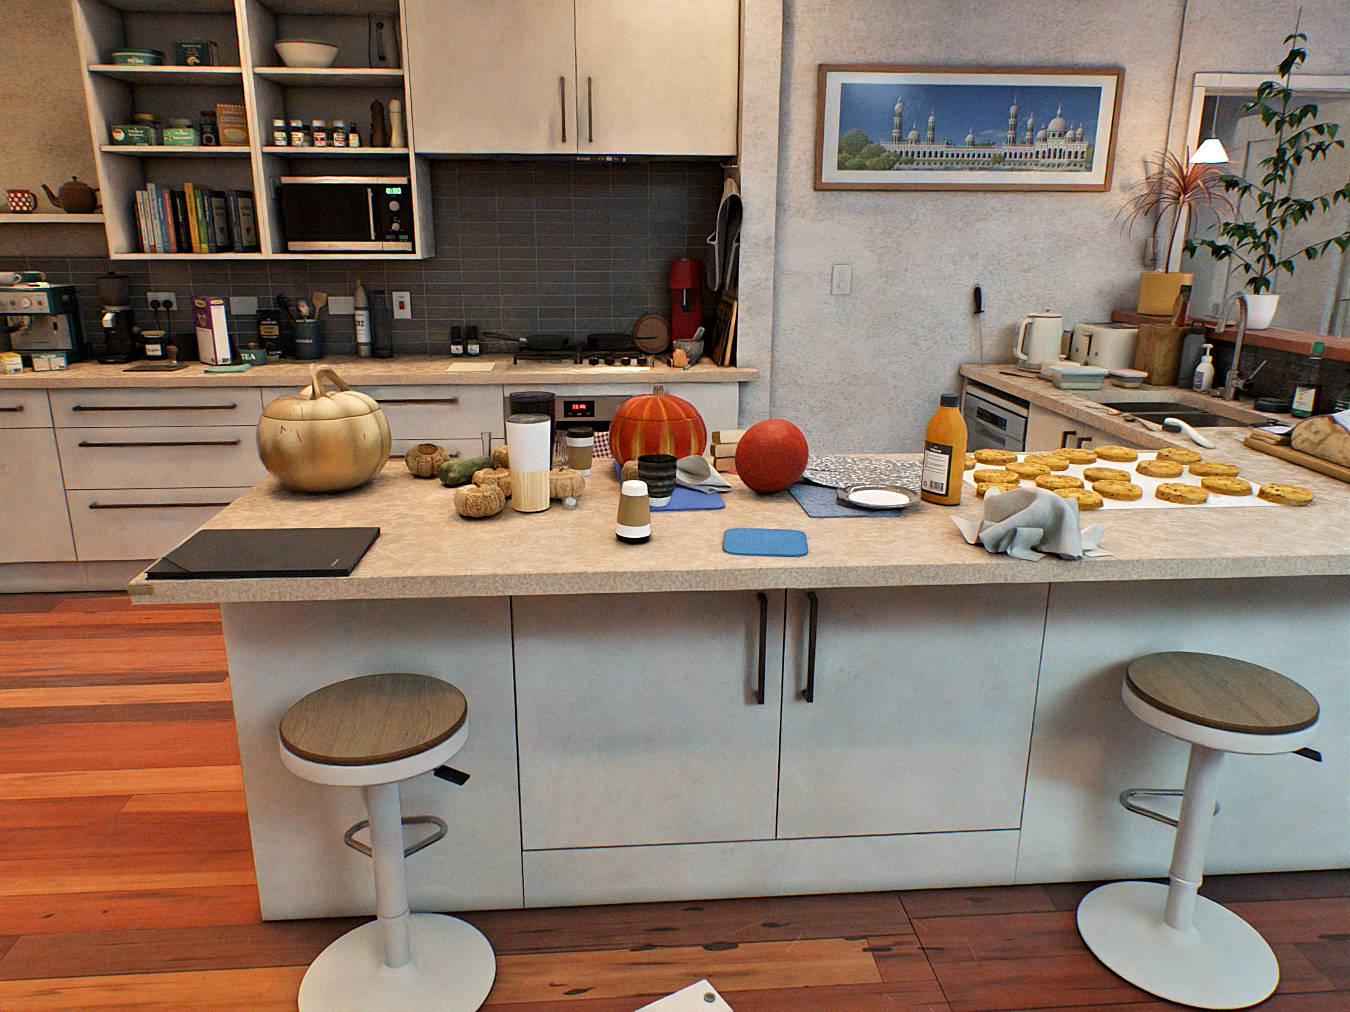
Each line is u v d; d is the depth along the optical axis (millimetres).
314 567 1622
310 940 2080
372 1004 1878
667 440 2191
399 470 2322
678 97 3829
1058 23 3802
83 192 3980
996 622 2066
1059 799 2202
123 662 3401
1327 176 4347
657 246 4361
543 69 3764
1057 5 3783
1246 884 2264
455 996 1905
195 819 2503
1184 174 3818
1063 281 4088
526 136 3827
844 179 3892
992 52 3813
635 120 3841
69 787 2644
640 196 4296
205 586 1605
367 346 4309
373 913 2151
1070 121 3894
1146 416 3281
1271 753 1764
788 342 4073
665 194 4301
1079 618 2078
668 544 1786
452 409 3911
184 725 2973
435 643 1983
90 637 3607
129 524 3943
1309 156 4453
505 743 2059
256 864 2095
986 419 3909
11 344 4091
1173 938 2038
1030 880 2259
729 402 3988
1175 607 2088
